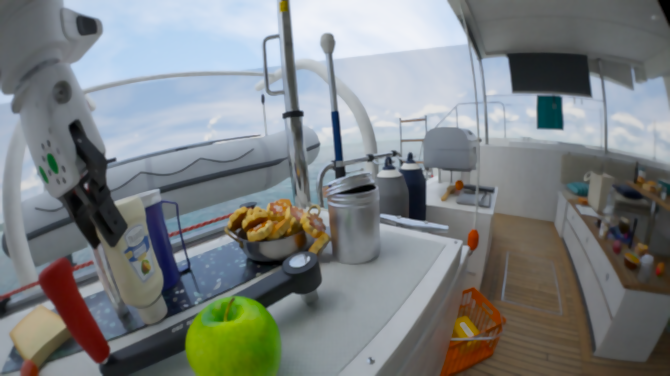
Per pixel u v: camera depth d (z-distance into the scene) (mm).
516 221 2143
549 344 640
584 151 1407
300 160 643
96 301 216
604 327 366
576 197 1302
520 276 1250
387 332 190
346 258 321
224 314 142
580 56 1026
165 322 209
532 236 1717
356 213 299
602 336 357
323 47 564
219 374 104
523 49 1639
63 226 613
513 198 2294
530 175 2045
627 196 725
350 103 1345
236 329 122
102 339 112
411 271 279
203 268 338
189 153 1230
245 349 116
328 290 267
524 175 2114
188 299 253
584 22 567
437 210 1241
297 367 162
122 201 190
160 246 269
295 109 614
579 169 1427
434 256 304
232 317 141
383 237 395
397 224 471
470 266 1127
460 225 1141
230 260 362
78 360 107
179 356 163
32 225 438
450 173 1816
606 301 418
